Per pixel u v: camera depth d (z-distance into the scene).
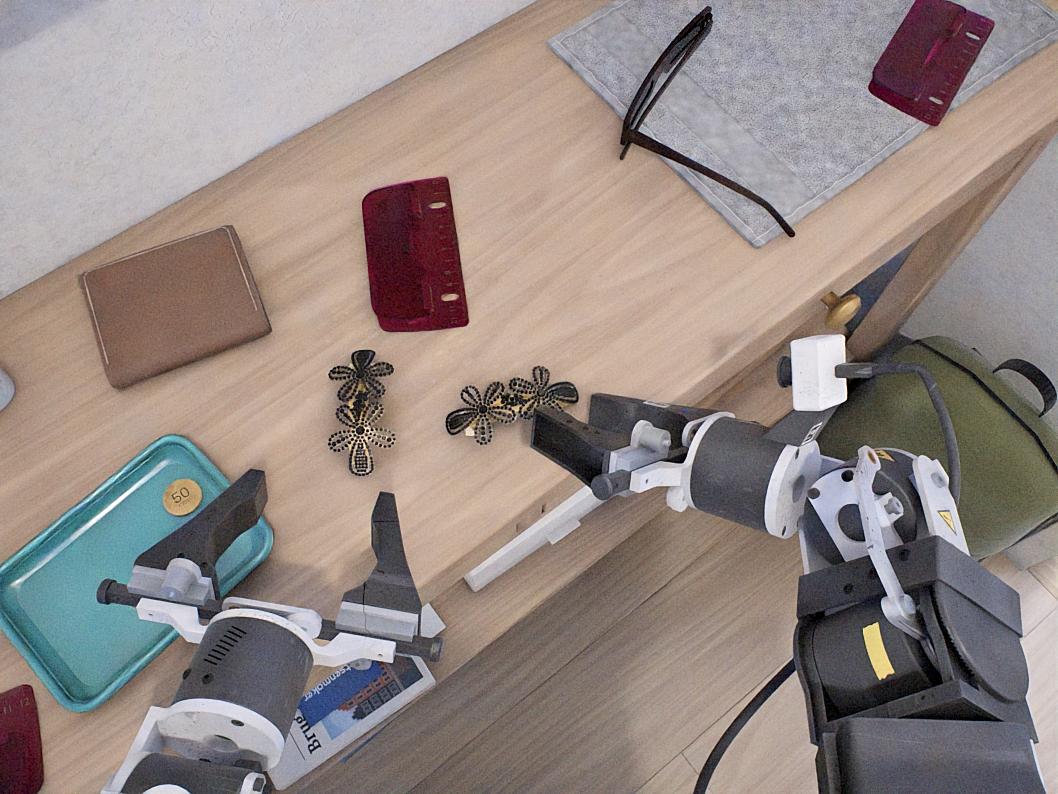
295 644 0.445
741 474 0.480
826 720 0.397
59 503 0.586
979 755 0.350
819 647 0.416
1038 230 1.011
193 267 0.638
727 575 1.382
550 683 1.314
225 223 0.674
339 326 0.641
